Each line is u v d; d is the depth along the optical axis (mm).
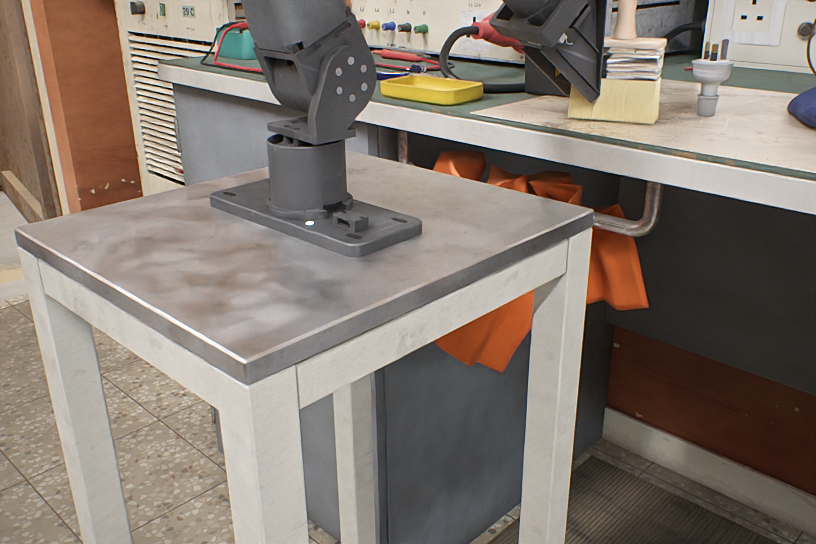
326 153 580
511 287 582
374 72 579
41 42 2278
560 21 670
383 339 489
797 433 1381
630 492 1517
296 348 433
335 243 551
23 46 2436
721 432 1489
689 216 1361
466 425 1285
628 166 685
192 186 712
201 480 1571
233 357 415
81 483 681
